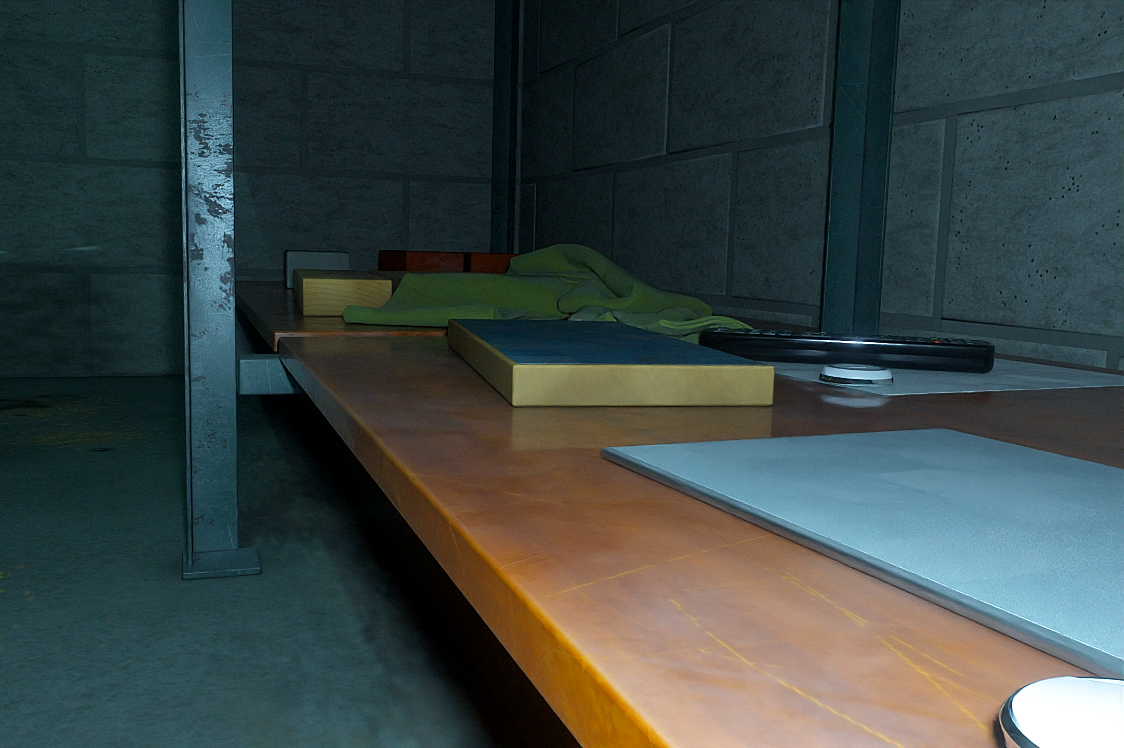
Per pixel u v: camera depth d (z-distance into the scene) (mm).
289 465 1201
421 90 2067
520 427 422
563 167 1919
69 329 1907
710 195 1383
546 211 2013
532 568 236
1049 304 840
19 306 1872
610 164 1707
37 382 1831
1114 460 387
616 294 1073
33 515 961
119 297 1927
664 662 184
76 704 575
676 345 591
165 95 1910
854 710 167
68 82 1854
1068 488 317
